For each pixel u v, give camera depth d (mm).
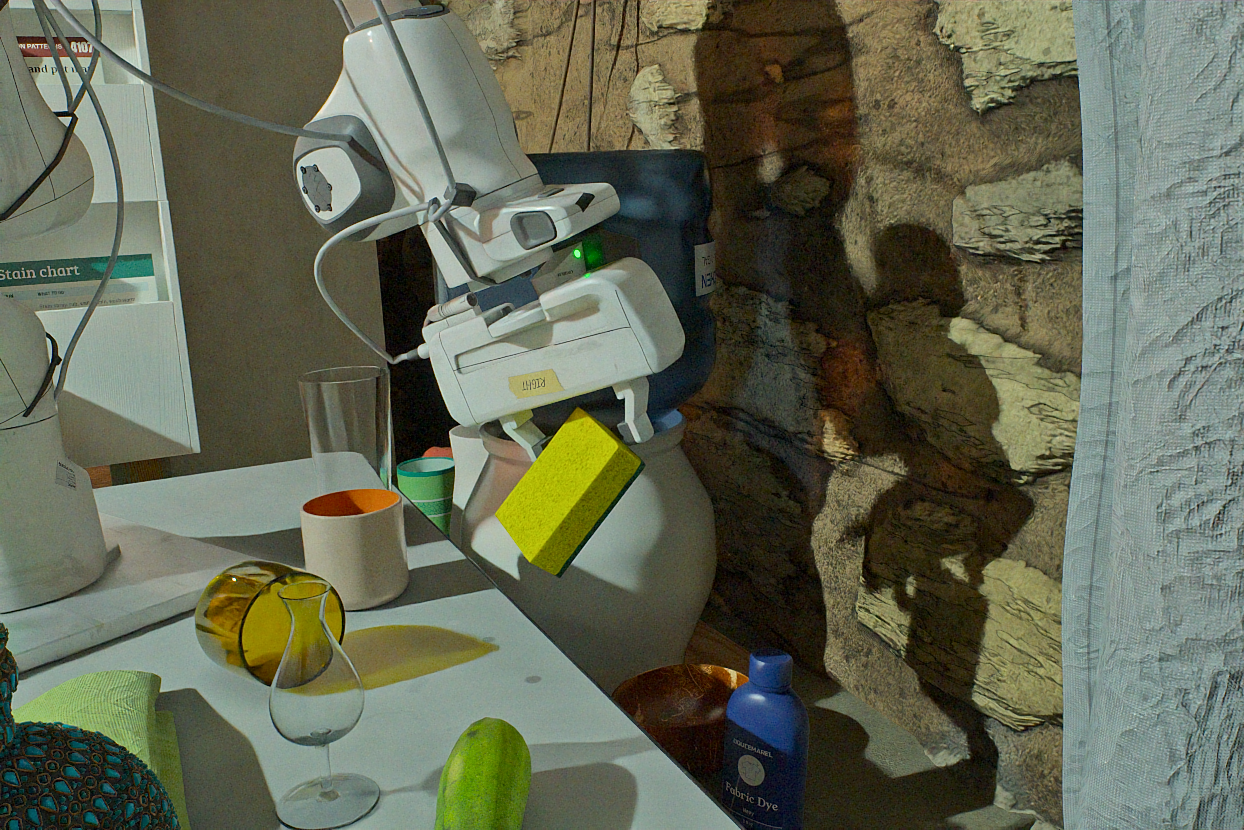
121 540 1011
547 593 986
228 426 1831
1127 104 598
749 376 1149
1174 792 520
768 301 1109
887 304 931
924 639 932
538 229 684
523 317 726
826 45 977
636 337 694
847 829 851
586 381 732
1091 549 657
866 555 1000
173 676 757
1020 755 862
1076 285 754
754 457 1174
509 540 996
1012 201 768
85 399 1516
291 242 1823
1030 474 795
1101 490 646
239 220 1782
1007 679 849
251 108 1760
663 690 992
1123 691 531
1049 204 738
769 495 1143
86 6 1466
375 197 726
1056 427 766
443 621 832
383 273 2602
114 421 1538
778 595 1148
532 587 990
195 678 752
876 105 913
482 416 796
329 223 757
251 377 1833
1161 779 523
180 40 1699
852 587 1051
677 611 1022
